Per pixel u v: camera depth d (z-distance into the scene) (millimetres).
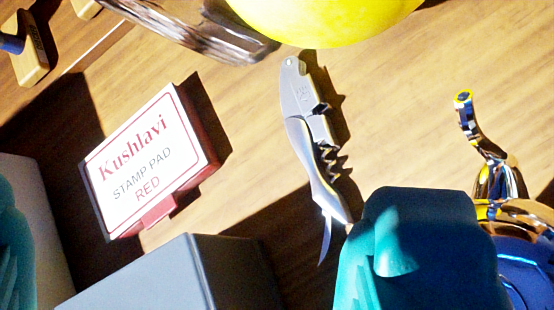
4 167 621
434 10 497
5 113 687
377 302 98
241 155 562
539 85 455
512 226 348
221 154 571
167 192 570
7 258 101
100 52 648
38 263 595
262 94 559
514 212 355
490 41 474
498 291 103
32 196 627
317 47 454
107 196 602
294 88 530
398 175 494
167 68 611
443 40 490
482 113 471
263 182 548
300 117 526
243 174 559
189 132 567
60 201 655
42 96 670
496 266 103
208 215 570
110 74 644
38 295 578
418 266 101
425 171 485
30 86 664
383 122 505
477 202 369
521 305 336
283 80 538
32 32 663
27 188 628
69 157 657
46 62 655
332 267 510
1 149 705
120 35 639
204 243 481
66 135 662
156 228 595
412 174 489
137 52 631
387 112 504
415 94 496
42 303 577
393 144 499
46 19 675
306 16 415
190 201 581
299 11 412
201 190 577
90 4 625
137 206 584
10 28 673
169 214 590
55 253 614
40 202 631
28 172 638
